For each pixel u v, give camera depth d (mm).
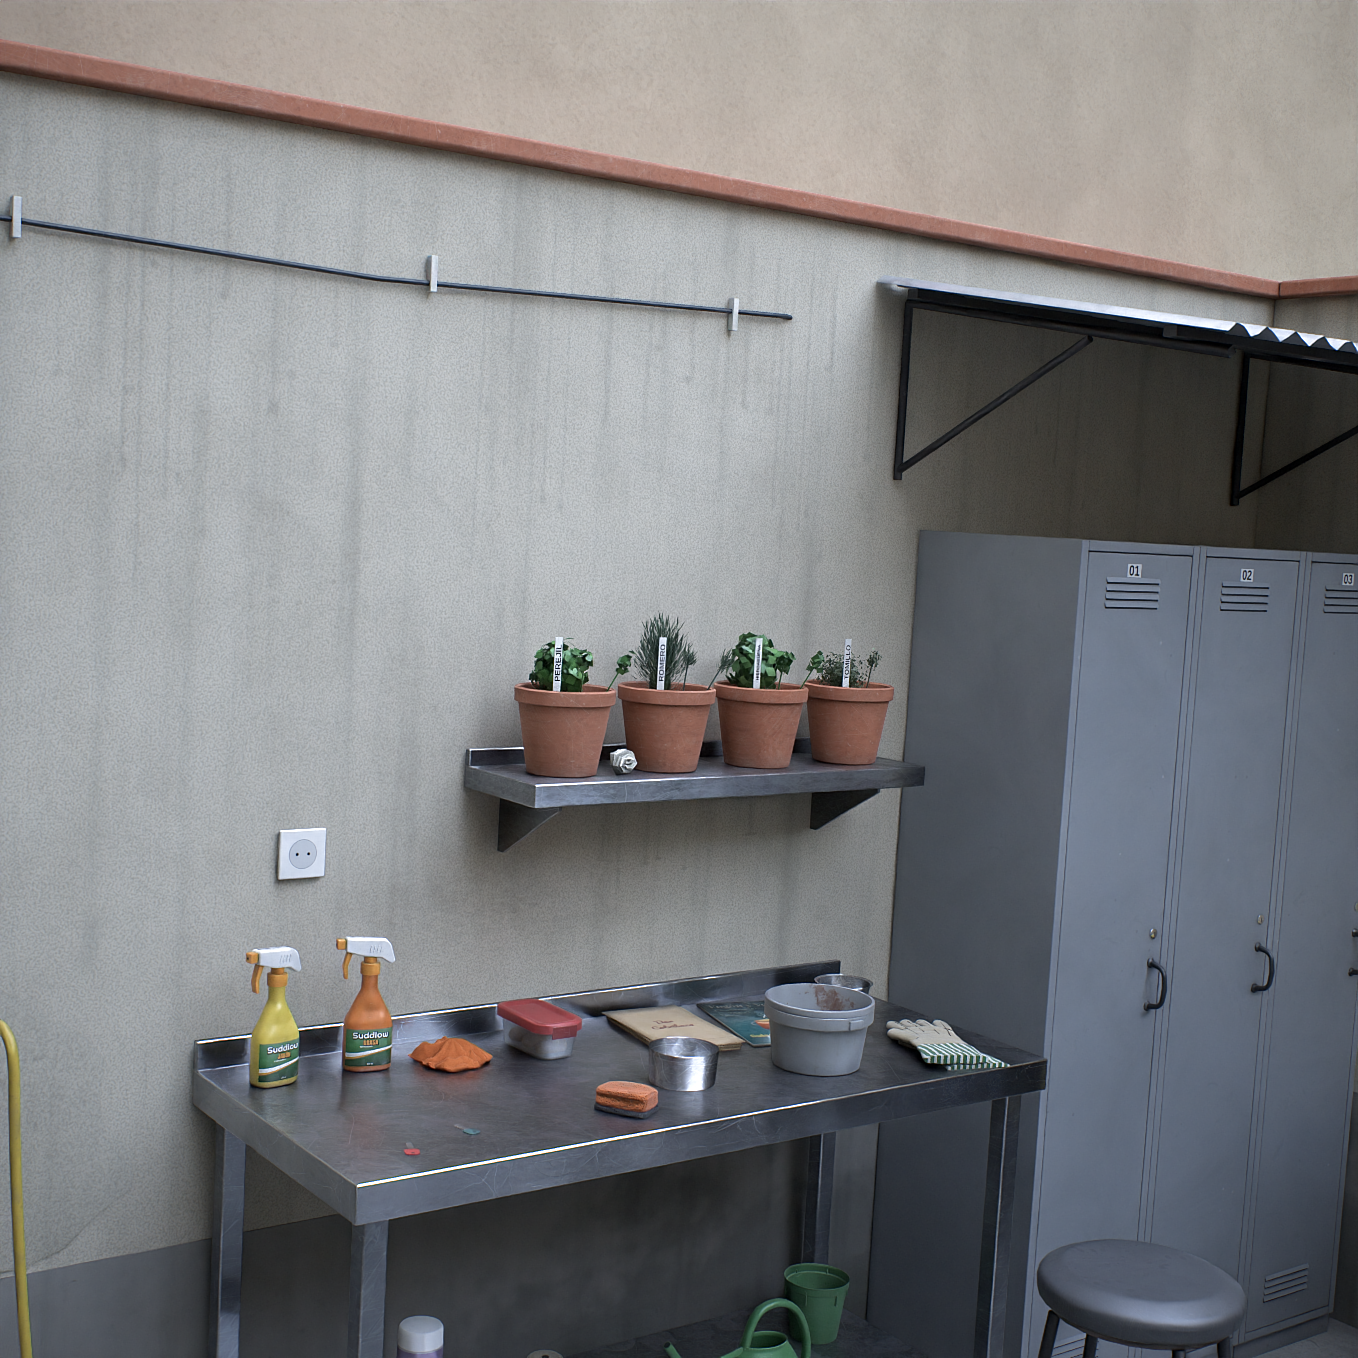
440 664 3319
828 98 4096
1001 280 4023
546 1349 3612
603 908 3584
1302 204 5092
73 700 2941
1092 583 3620
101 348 2908
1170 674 3784
